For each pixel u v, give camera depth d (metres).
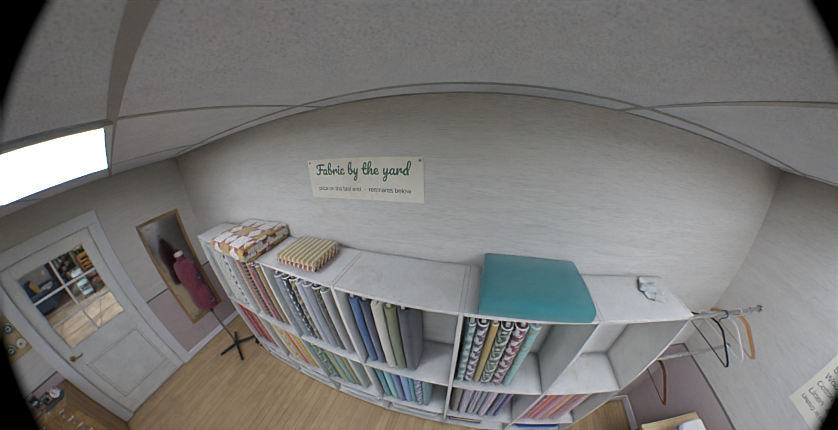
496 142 0.728
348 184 0.950
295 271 0.880
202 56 0.139
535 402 0.903
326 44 0.227
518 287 0.676
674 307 0.523
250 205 1.238
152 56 0.085
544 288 0.659
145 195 1.105
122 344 0.697
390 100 0.751
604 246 0.766
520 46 0.246
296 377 1.685
